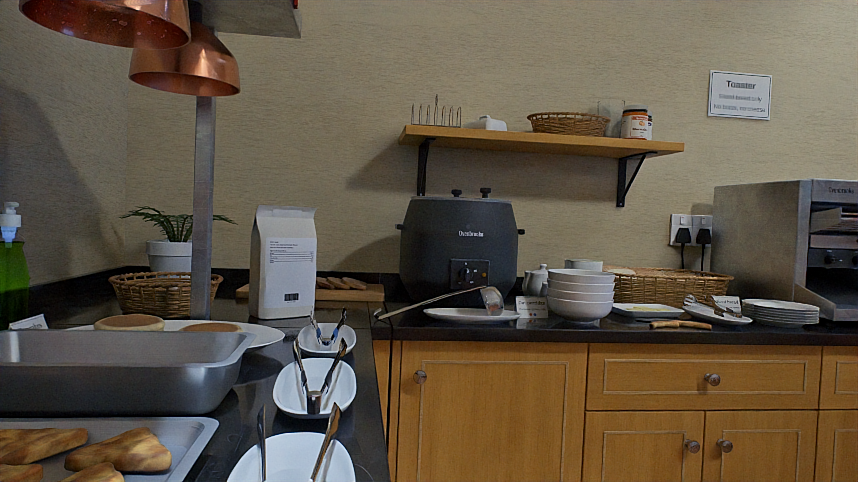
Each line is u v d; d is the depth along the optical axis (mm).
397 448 1211
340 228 1789
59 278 1336
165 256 1446
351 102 1780
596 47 1883
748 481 1324
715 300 1540
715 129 1951
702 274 1927
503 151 1852
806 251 1508
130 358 729
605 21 1884
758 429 1323
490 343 1228
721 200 1822
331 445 508
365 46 1780
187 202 1724
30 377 580
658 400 1286
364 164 1792
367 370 830
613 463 1276
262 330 973
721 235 1815
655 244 1936
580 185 1892
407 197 1815
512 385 1238
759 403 1321
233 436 567
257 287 1192
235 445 545
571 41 1870
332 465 485
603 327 1264
